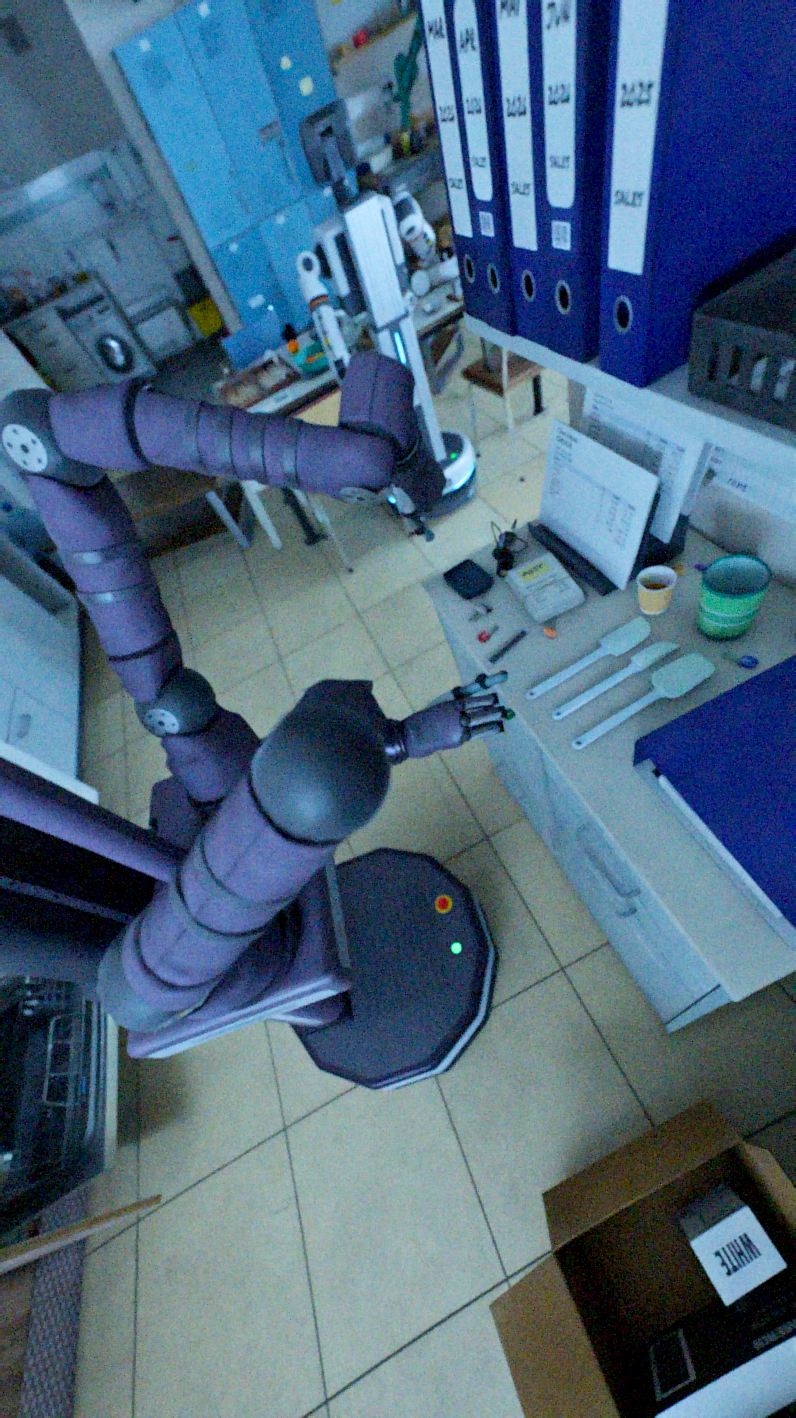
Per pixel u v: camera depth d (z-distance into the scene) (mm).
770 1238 1096
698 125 404
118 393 514
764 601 860
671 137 401
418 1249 1239
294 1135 1435
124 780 2441
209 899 388
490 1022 1440
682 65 378
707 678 813
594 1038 1350
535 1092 1326
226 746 781
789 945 596
